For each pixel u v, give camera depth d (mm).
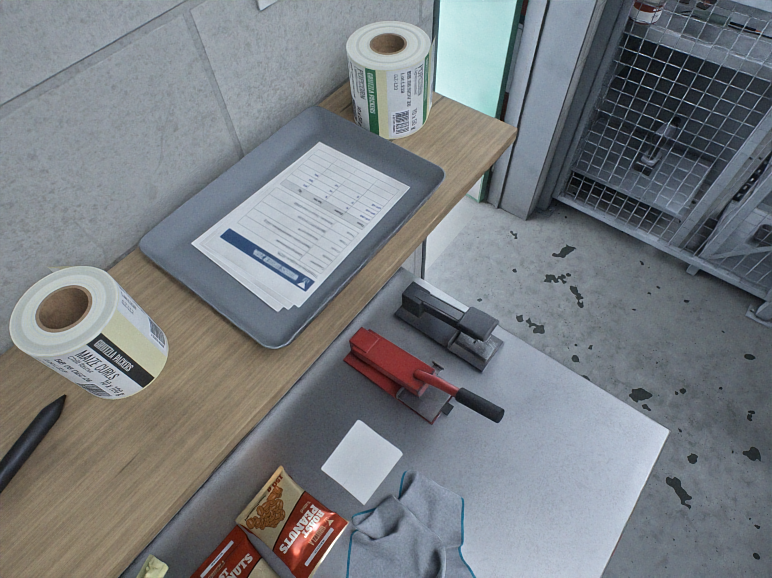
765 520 1647
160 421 458
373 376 1037
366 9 675
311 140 654
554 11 1579
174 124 525
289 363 485
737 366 1939
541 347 2009
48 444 450
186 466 435
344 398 1026
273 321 509
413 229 570
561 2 1546
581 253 2253
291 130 639
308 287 525
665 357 1969
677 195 2133
